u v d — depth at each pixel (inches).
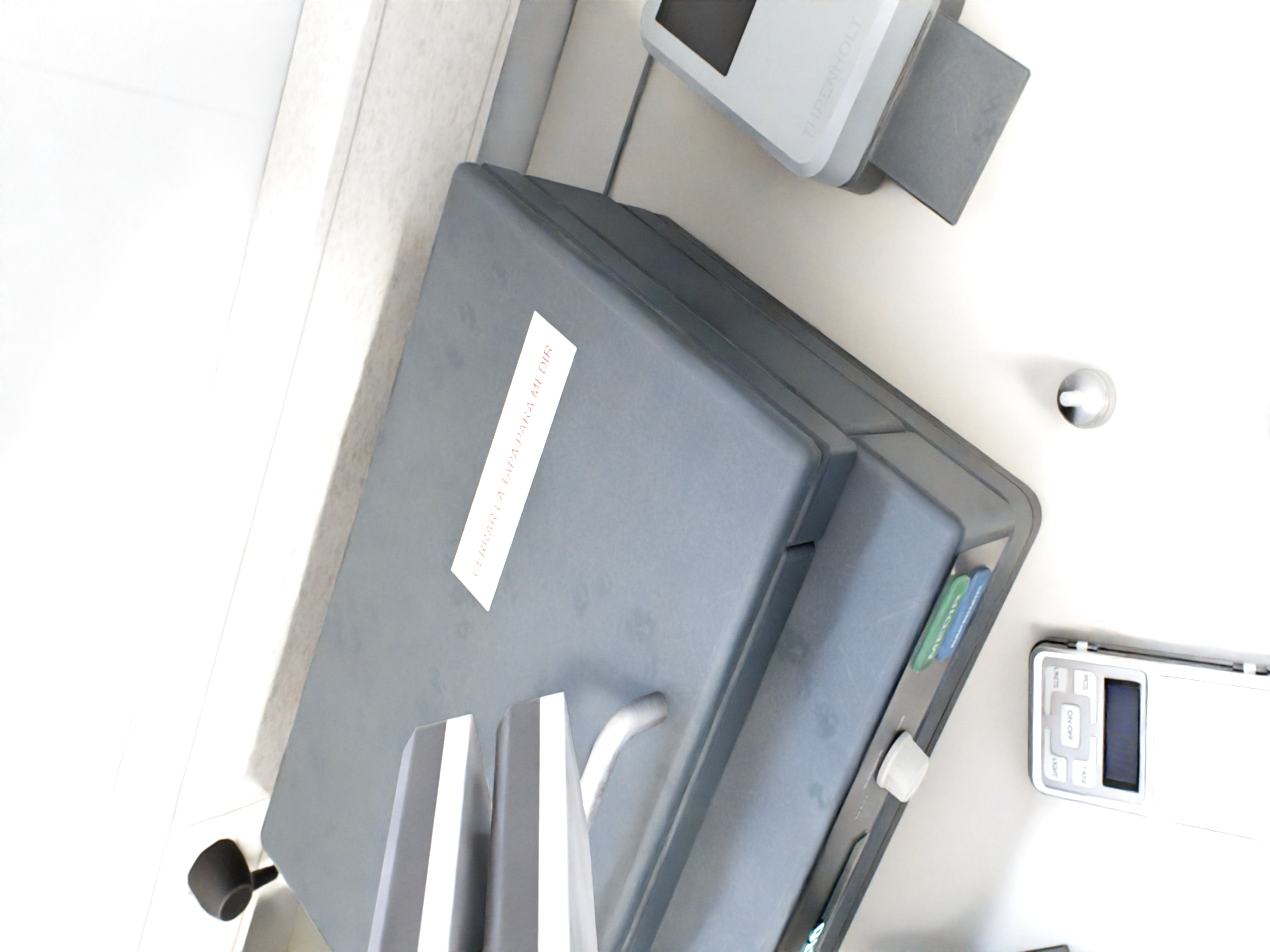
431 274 22.34
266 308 24.36
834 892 21.97
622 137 28.16
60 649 25.77
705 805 20.67
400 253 25.51
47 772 27.01
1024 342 22.58
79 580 25.36
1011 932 23.13
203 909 29.21
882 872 24.77
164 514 26.33
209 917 30.69
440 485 22.38
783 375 20.24
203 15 21.94
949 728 23.75
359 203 24.04
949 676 21.68
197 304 24.58
